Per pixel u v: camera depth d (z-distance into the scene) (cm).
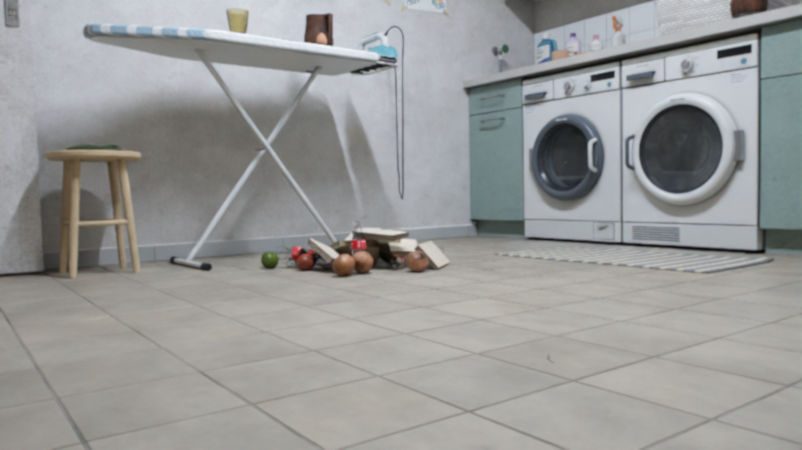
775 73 239.2
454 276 203.9
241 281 203.3
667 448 66.7
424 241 348.8
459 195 374.5
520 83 342.2
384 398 84.9
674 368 95.9
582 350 107.7
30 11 230.8
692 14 279.2
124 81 264.8
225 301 165.5
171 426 76.2
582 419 75.6
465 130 375.8
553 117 325.2
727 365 96.8
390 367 99.9
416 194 355.8
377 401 83.7
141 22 268.0
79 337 126.4
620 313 138.5
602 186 303.4
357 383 91.8
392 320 136.3
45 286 201.7
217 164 288.9
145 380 95.7
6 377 98.9
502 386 89.0
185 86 279.5
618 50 288.3
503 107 353.1
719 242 259.7
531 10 405.5
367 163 336.2
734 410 77.9
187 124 280.5
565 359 102.2
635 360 100.7
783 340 111.4
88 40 256.4
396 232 226.3
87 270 244.0
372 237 224.8
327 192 322.6
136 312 152.5
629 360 100.8
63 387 93.1
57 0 249.5
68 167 234.6
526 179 342.0
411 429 74.0
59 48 250.4
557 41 392.4
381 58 285.0
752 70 245.8
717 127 254.9
